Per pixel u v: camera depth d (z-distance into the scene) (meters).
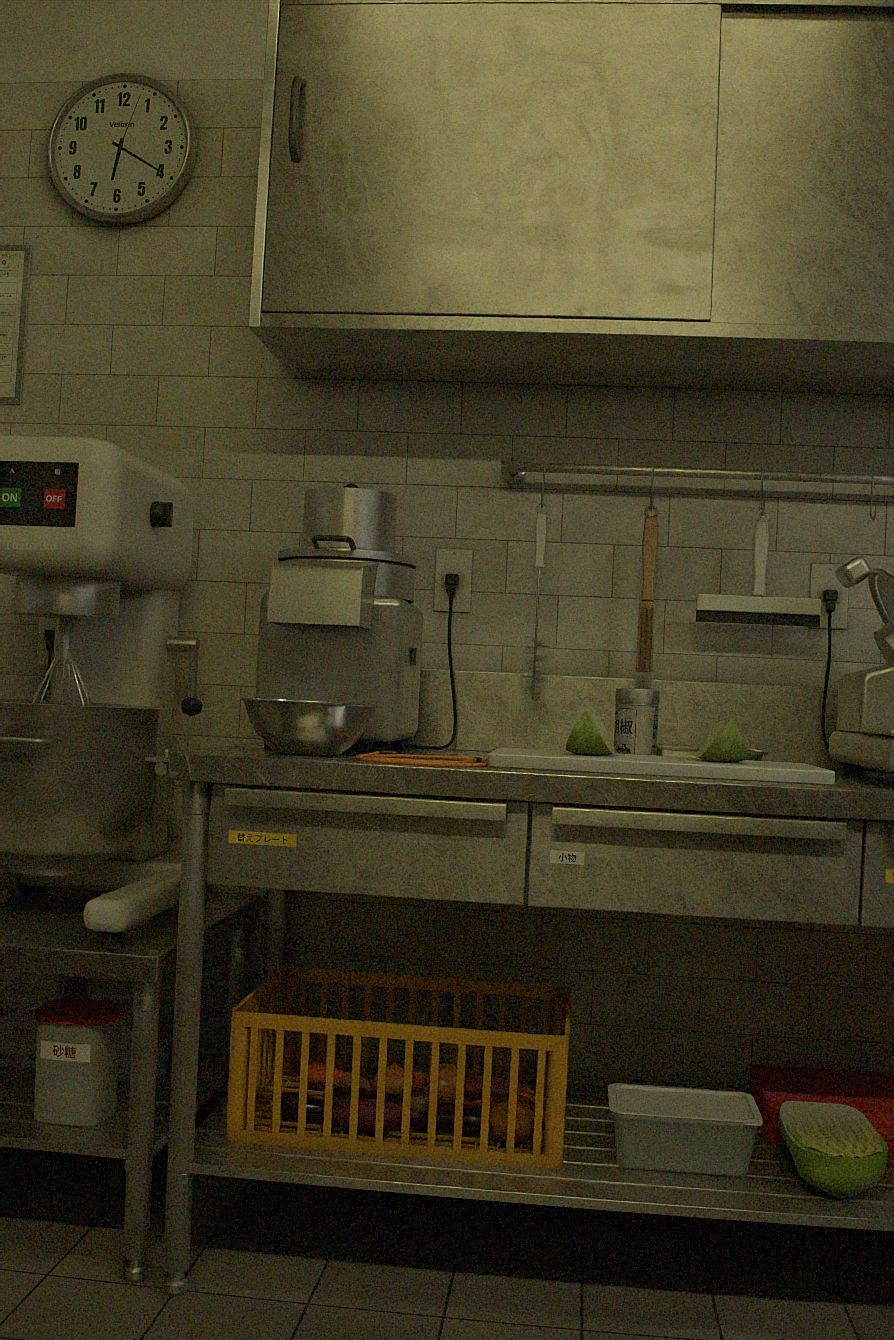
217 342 2.572
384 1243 2.138
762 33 2.150
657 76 2.145
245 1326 1.826
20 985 2.331
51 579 2.099
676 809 1.854
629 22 2.152
